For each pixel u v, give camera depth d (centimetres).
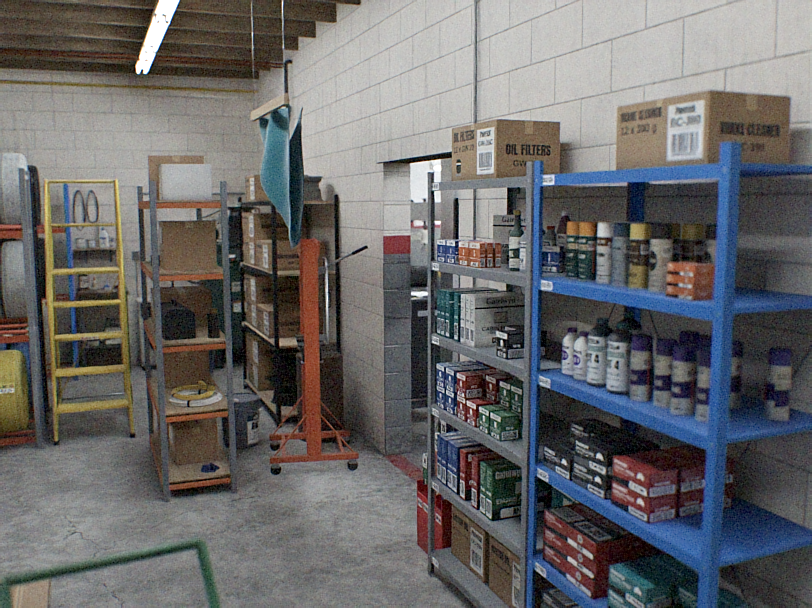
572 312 340.6
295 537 430.0
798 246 228.9
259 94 911.0
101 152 868.0
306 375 524.5
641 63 289.4
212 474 496.5
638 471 234.4
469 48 416.6
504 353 308.3
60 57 772.1
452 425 350.7
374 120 557.5
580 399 256.8
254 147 930.8
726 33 249.9
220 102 909.9
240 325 879.6
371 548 416.0
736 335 253.5
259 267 692.6
